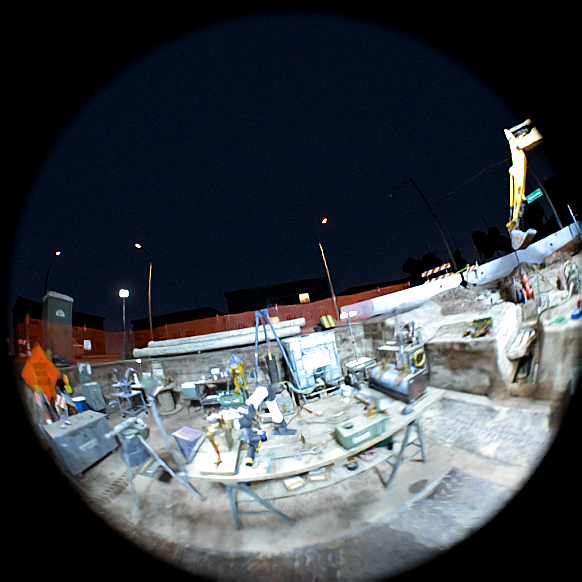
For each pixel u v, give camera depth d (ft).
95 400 4.843
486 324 4.206
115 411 6.633
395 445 3.194
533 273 4.468
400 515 1.055
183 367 13.315
